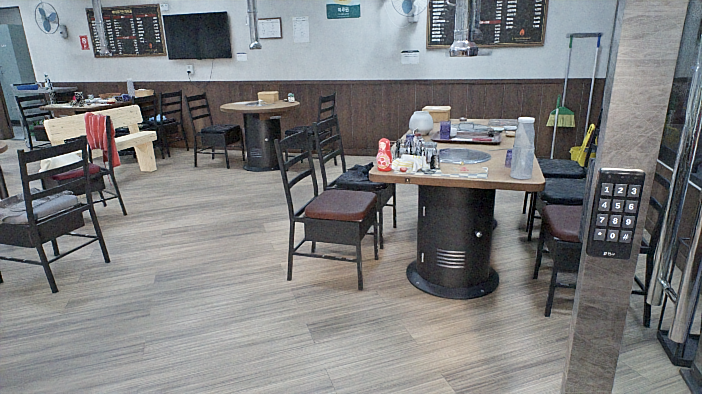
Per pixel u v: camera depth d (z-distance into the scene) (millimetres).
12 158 6064
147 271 2785
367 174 3071
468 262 2377
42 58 6708
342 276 2657
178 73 6087
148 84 6281
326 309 2323
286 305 2369
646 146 765
